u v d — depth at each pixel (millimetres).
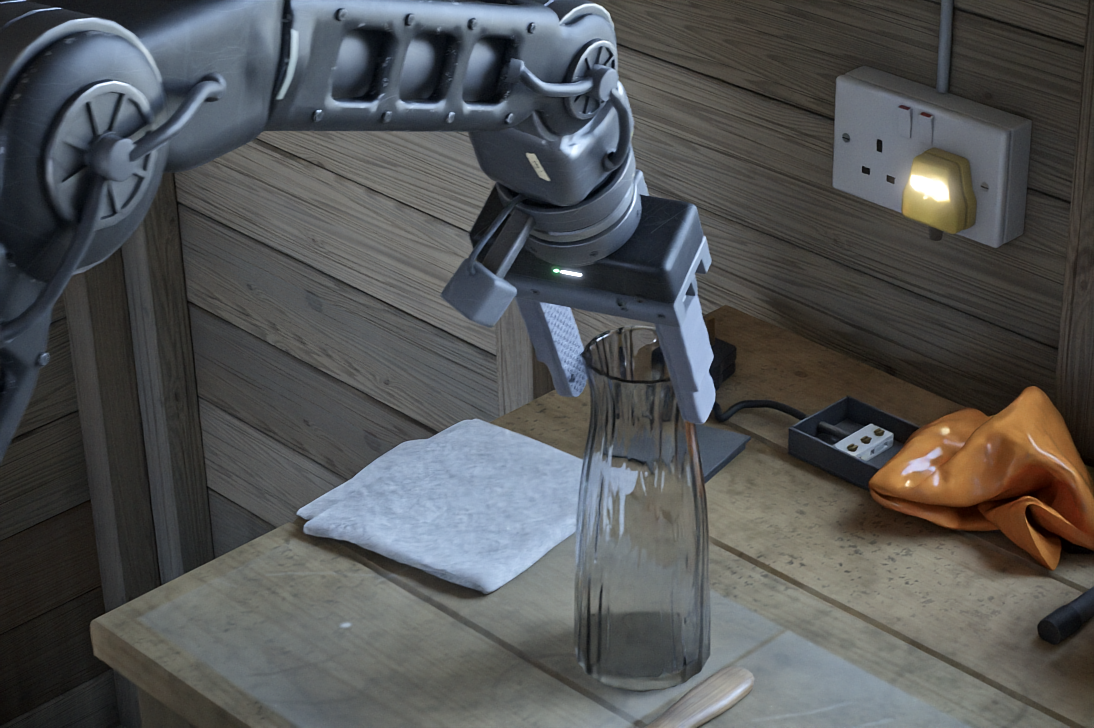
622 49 1924
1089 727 1406
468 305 1199
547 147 1167
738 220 1896
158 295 2503
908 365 1820
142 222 2457
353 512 1606
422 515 1602
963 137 1661
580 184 1191
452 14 1058
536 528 1579
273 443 2511
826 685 1446
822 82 1781
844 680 1450
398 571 1562
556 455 1669
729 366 1763
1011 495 1576
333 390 2396
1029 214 1685
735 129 1863
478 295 1198
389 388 2324
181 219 2487
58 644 2688
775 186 1853
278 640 1499
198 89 910
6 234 855
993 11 1645
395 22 1025
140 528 2654
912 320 1801
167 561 2670
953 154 1670
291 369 2437
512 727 1418
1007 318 1733
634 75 1923
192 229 2478
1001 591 1527
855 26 1739
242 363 2500
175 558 2655
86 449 2616
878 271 1807
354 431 2394
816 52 1775
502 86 1114
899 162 1711
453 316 2210
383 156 2201
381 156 2203
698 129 1892
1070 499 1561
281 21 967
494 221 1202
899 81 1716
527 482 1635
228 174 2395
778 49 1801
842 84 1724
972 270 1740
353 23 1002
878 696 1436
